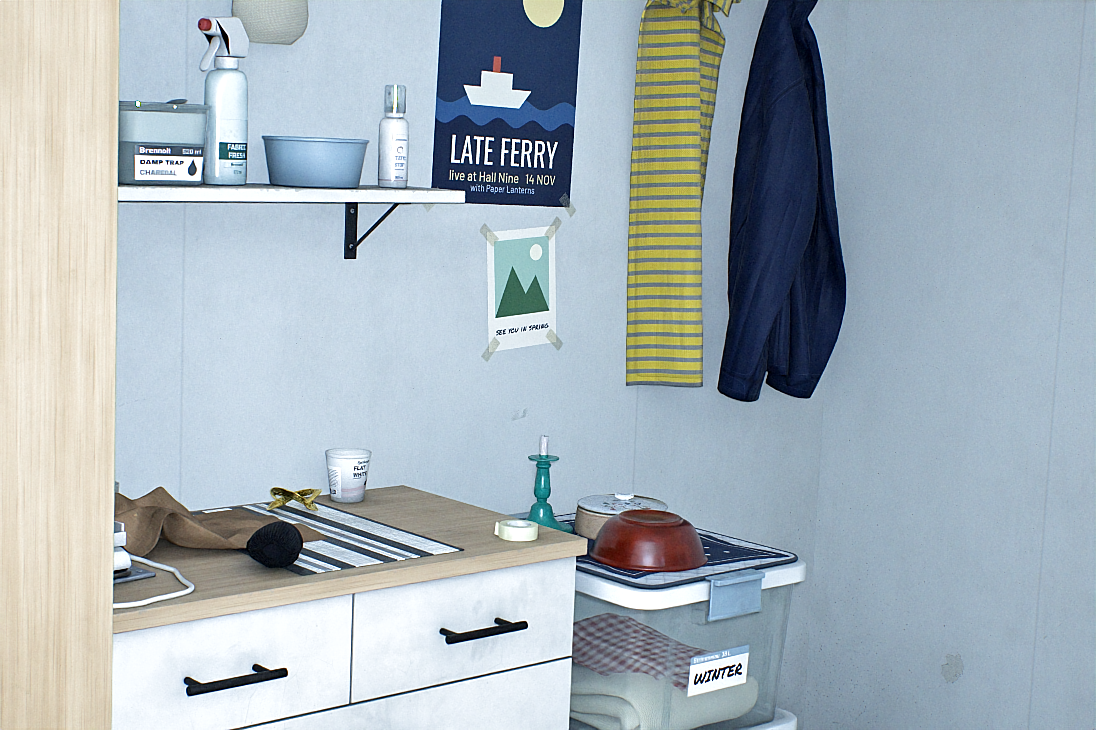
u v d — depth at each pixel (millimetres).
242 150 2542
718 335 3377
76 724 1923
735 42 3310
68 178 1840
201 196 2424
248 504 2716
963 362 3347
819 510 3626
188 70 2578
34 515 1861
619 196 3165
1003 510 3299
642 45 3135
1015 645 3295
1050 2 3170
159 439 2621
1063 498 3203
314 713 2317
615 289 3187
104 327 1887
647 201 3196
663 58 3168
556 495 3154
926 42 3372
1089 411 3155
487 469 3042
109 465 1910
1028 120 3216
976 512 3343
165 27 2546
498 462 3056
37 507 1862
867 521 3536
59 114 1825
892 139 3442
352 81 2766
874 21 3459
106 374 1895
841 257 3359
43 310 1839
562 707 2607
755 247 3252
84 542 1902
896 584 3491
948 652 3408
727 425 3424
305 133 2721
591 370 3172
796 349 3342
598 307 3165
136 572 2265
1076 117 3143
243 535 2462
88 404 1885
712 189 3318
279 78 2679
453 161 2912
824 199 3317
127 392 2577
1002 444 3293
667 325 3213
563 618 2586
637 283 3210
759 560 2757
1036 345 3228
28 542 1860
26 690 1879
